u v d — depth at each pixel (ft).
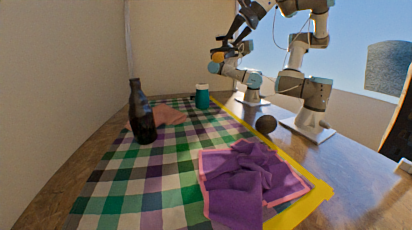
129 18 2.236
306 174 0.663
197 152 0.979
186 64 3.084
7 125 0.266
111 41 1.683
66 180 0.534
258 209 0.454
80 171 0.640
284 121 1.452
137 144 1.047
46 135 0.548
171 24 2.596
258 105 2.209
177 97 2.851
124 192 0.569
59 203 0.378
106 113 1.544
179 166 0.821
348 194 0.431
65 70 0.772
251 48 1.731
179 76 3.143
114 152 0.904
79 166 0.681
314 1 0.692
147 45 2.614
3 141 0.231
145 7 2.252
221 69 2.060
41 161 0.463
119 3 1.775
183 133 1.275
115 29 1.783
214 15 2.796
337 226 0.305
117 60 1.976
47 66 0.567
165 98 2.775
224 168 0.722
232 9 2.850
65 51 0.745
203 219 0.470
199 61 3.157
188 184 0.675
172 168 0.799
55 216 0.306
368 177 0.471
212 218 0.448
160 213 0.485
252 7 0.898
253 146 0.817
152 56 2.749
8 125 0.272
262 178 0.576
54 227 0.258
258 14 0.915
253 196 0.481
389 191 0.304
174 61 2.963
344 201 0.404
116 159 0.826
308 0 0.722
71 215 0.349
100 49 1.372
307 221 0.383
